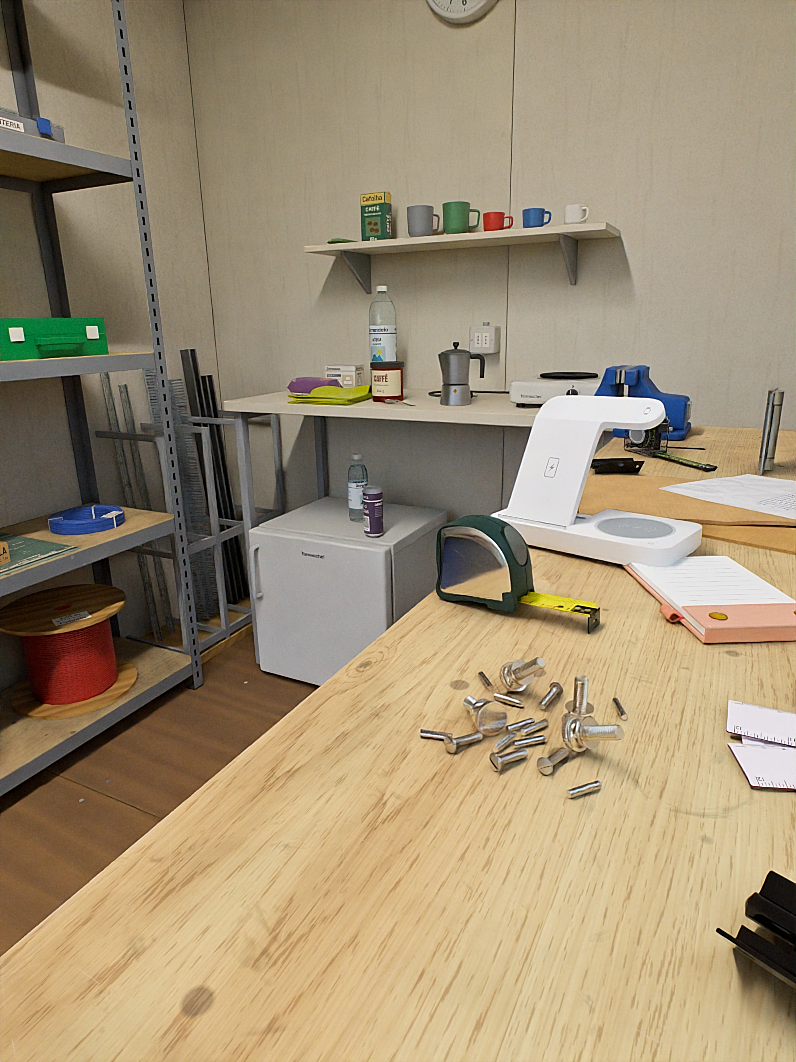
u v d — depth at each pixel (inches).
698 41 65.96
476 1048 8.42
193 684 85.74
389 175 83.64
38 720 72.04
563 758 13.93
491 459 87.61
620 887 10.75
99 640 75.13
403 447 93.05
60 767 70.59
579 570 24.25
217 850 11.68
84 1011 8.98
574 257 75.13
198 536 92.72
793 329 68.77
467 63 76.07
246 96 89.60
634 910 10.33
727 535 27.35
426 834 11.94
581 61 70.94
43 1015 8.93
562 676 17.11
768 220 67.27
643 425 25.51
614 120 71.01
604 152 72.24
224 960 9.65
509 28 73.19
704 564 23.52
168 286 93.63
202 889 10.88
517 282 80.05
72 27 76.82
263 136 90.04
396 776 13.48
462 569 21.07
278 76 86.78
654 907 10.38
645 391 50.35
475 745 14.41
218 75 90.64
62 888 55.35
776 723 14.56
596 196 73.73
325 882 10.96
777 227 67.09
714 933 9.92
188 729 76.77
